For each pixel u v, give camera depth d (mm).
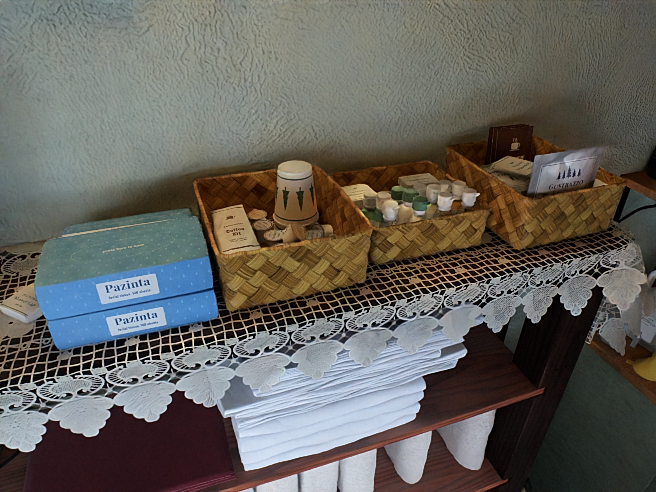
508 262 760
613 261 813
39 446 846
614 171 1183
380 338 716
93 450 844
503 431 1126
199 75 742
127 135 752
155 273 573
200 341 610
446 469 1198
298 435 817
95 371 555
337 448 874
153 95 734
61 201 768
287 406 780
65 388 586
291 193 768
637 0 944
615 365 1335
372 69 833
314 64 795
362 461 1003
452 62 879
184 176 818
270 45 755
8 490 789
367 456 996
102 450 845
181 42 709
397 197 790
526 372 1009
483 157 963
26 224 766
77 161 745
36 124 698
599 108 1059
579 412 1516
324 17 760
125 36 679
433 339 817
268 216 860
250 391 760
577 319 896
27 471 806
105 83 702
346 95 841
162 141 775
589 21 931
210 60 736
